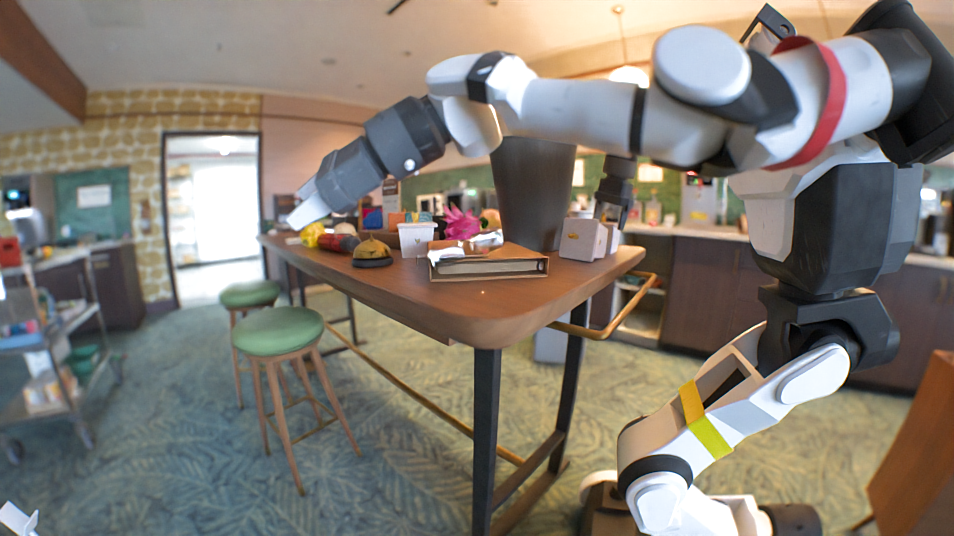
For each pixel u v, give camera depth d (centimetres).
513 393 154.1
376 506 81.7
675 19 166.5
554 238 74.9
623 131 21.2
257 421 117.6
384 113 31.2
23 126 92.0
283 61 248.9
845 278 19.6
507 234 78.6
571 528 70.2
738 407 29.9
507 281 45.2
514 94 26.0
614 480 70.1
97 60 121.5
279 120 331.9
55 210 143.8
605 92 21.1
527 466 76.2
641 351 187.7
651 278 63.5
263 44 207.7
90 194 174.3
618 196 68.1
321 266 61.8
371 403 144.5
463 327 30.8
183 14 128.5
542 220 72.9
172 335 195.7
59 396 54.7
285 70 269.8
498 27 224.8
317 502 79.5
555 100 24.2
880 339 17.4
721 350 41.3
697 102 15.4
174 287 260.5
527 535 70.0
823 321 25.7
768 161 15.8
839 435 59.3
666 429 39.9
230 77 251.9
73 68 109.6
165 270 252.2
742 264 135.5
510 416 134.5
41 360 61.5
